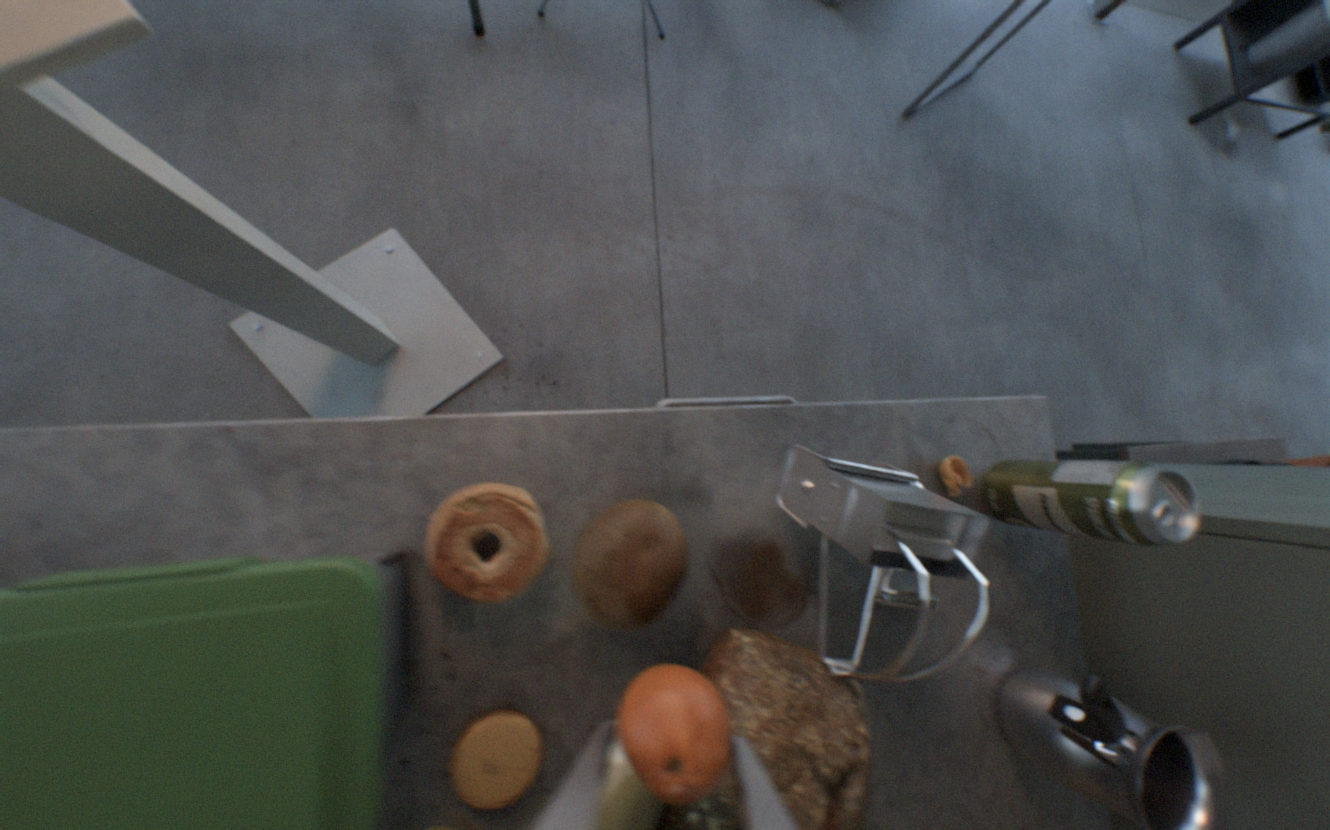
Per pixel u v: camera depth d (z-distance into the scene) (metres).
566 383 1.205
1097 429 1.631
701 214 1.357
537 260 1.225
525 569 0.282
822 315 1.415
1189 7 2.064
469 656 0.295
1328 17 1.631
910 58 1.627
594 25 1.347
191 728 0.182
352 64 1.171
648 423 0.341
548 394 1.190
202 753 0.182
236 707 0.186
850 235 1.476
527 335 1.195
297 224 1.097
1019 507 0.361
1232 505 0.439
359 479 0.292
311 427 0.289
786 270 1.404
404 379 1.100
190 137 1.065
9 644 0.172
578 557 0.267
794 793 0.247
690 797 0.182
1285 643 0.358
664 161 1.349
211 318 1.033
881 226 1.509
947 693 0.373
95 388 0.969
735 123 1.422
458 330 1.143
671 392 1.270
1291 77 1.903
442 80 1.221
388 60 1.194
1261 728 0.372
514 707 0.297
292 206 1.099
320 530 0.283
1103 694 0.246
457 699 0.290
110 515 0.260
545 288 1.221
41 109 0.344
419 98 1.201
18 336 0.949
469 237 1.190
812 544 0.360
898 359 1.463
